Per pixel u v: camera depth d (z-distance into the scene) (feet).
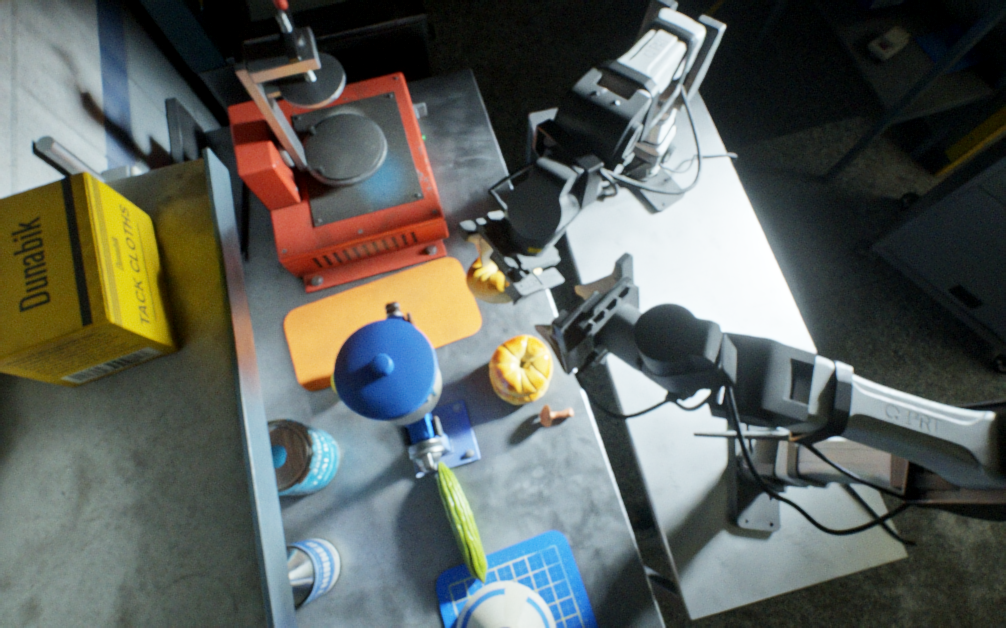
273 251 3.316
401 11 3.734
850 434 1.577
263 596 1.371
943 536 5.507
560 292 6.384
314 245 3.020
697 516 2.840
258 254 3.310
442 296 3.203
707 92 7.321
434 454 2.141
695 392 1.729
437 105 3.668
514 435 2.952
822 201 6.771
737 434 1.481
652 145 2.885
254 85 2.444
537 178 1.565
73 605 1.400
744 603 2.707
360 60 3.923
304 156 3.070
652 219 3.411
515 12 7.791
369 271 3.246
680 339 1.479
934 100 5.725
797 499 2.866
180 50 3.442
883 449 1.619
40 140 2.030
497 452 2.923
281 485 2.460
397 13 3.728
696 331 1.471
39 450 1.527
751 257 3.324
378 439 2.947
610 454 5.779
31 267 1.387
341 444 2.939
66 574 1.424
